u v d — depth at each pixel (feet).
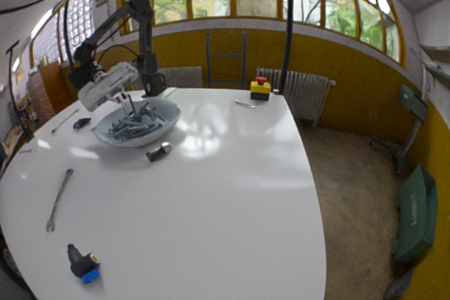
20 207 0.556
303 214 0.670
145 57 1.526
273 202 0.741
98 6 3.556
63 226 0.581
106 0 3.397
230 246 0.583
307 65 4.704
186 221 0.681
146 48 1.519
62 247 0.477
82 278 0.344
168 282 0.457
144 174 0.914
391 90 3.873
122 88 1.284
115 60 5.824
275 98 1.799
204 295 0.420
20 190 0.693
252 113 1.481
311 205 0.703
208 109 1.573
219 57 5.255
